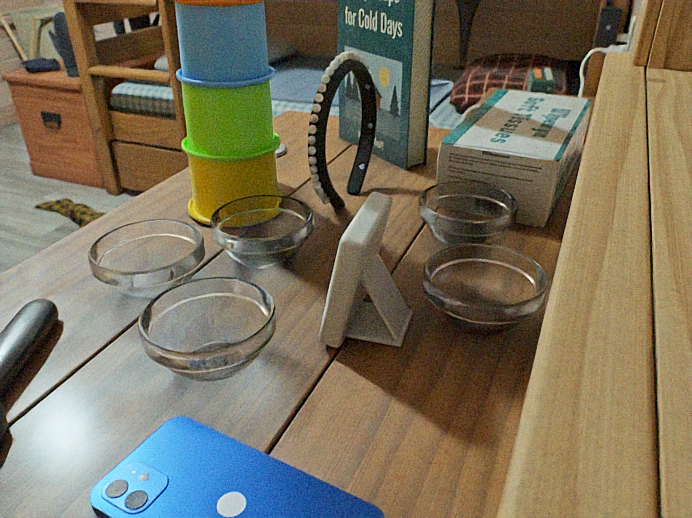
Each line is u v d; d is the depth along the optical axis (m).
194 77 0.529
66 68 2.645
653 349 0.244
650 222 0.344
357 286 0.398
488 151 0.570
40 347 0.429
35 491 0.322
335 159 0.749
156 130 2.472
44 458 0.341
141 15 2.690
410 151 0.708
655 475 0.186
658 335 0.245
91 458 0.341
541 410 0.209
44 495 0.320
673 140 0.450
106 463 0.338
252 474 0.321
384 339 0.427
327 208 0.625
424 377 0.398
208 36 0.506
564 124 0.635
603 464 0.189
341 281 0.389
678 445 0.195
